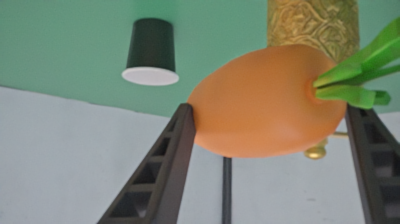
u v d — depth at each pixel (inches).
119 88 28.61
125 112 36.72
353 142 4.83
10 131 29.50
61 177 31.77
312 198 37.92
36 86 28.96
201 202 42.59
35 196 30.13
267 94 4.76
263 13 15.62
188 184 41.68
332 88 4.50
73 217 32.28
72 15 16.48
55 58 22.26
